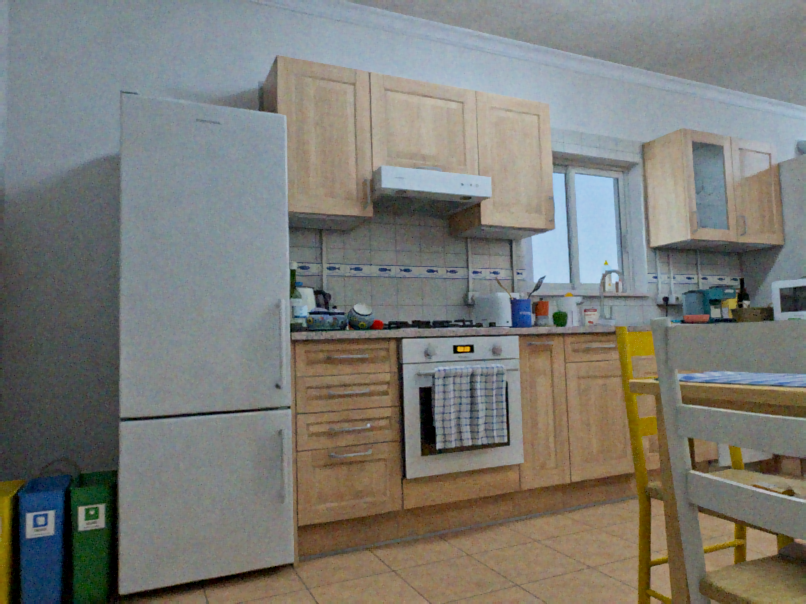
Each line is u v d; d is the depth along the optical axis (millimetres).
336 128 2700
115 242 2582
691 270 4086
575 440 2833
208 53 2816
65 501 1973
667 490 1275
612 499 2984
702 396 1148
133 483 1960
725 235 3768
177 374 2044
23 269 2429
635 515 2743
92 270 2536
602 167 3958
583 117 3789
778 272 4060
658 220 3854
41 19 2529
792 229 3973
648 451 3026
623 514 2765
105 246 2564
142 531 1960
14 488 2082
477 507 2652
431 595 1941
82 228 2532
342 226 2936
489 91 3492
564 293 3567
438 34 3350
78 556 1925
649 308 3889
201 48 2804
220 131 2171
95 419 2496
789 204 3992
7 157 2436
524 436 2711
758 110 4551
